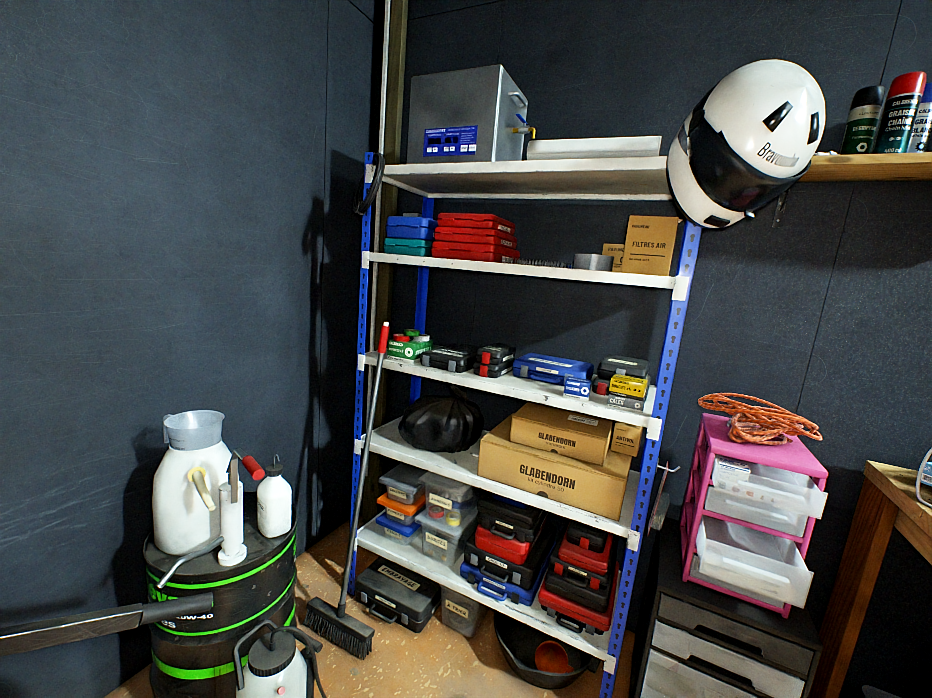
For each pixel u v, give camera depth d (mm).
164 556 1085
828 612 1342
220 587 1046
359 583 1707
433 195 1798
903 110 1034
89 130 1035
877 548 1170
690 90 1371
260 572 1107
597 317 1601
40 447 1050
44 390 1039
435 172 1326
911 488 1095
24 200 953
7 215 933
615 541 1513
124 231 1135
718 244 1394
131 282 1169
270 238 1546
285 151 1543
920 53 1128
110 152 1079
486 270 1293
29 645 556
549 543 1607
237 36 1319
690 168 894
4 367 968
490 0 1623
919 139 1080
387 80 1829
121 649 1307
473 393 1891
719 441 1117
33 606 1090
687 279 1046
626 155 1106
